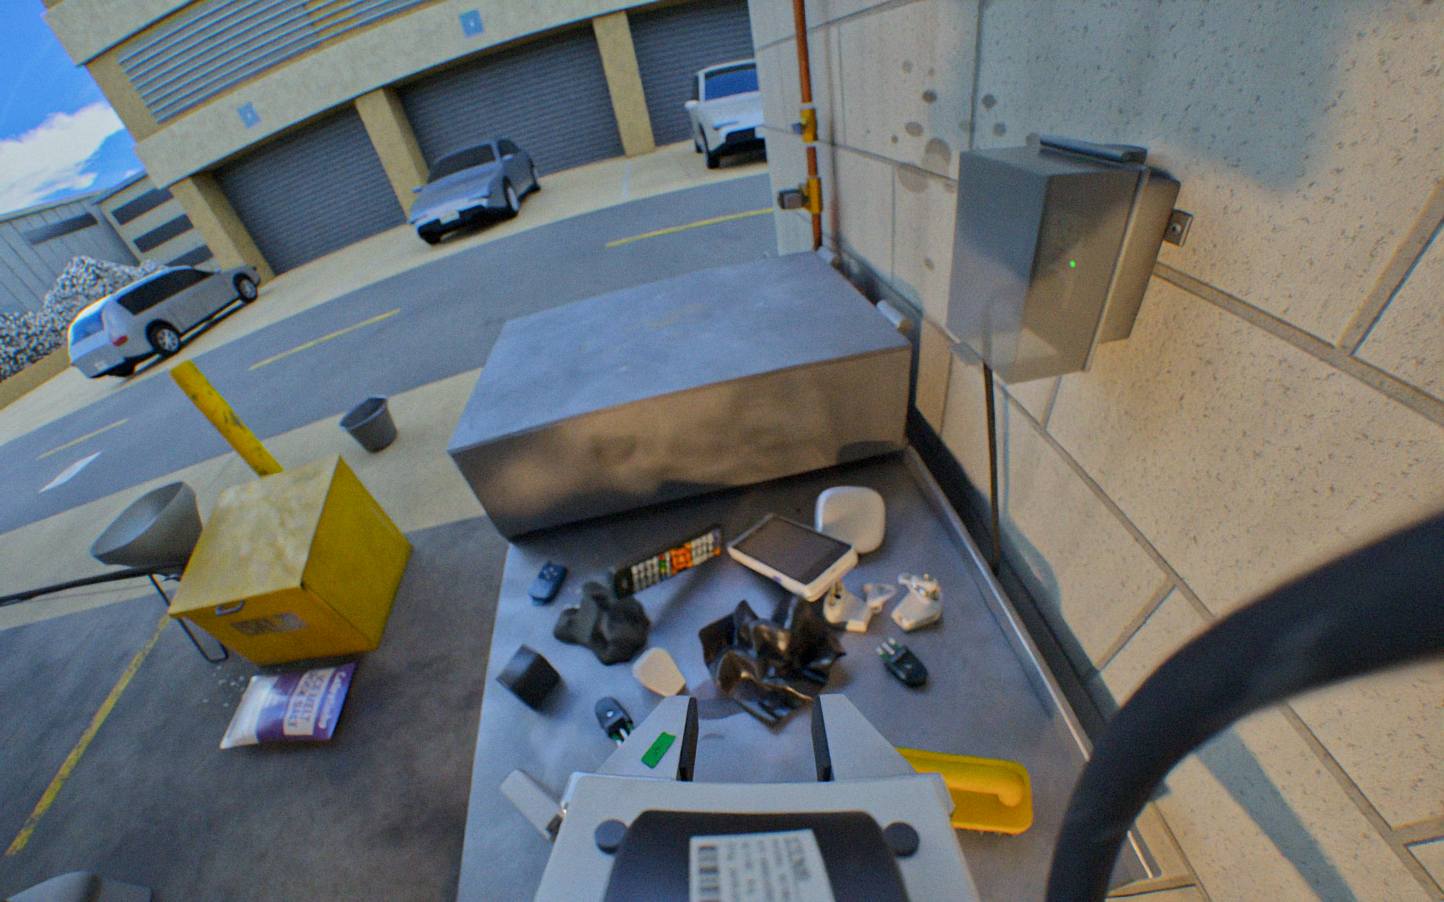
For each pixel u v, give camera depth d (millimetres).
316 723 1412
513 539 764
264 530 1542
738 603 571
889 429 685
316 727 1405
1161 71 235
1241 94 197
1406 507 169
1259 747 261
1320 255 185
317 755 1403
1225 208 227
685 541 618
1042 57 322
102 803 1339
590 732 518
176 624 2012
